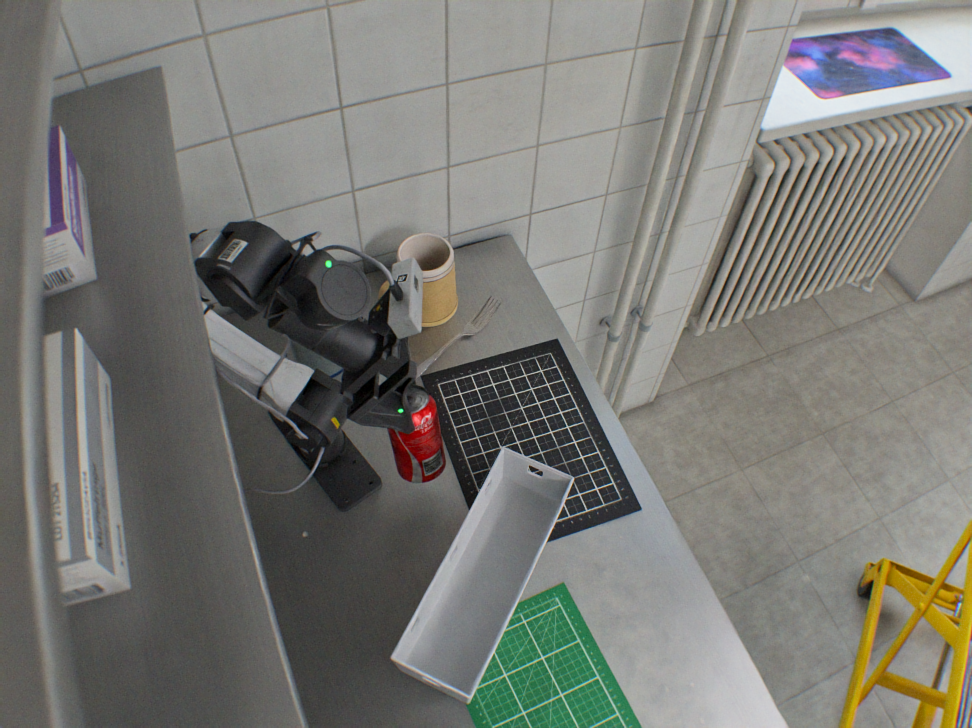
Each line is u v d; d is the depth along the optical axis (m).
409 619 0.865
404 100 0.956
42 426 0.162
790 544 1.840
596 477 0.980
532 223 1.263
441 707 0.804
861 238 1.980
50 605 0.133
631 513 0.952
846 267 2.076
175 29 0.747
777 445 2.014
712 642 0.853
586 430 1.022
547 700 0.810
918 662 1.646
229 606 0.420
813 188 1.641
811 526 1.870
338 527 0.931
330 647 0.840
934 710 1.438
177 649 0.403
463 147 1.065
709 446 2.009
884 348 2.225
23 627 0.125
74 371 0.438
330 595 0.878
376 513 0.944
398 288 0.690
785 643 1.687
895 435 2.037
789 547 1.835
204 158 0.901
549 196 1.224
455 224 1.191
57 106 0.711
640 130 1.177
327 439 0.872
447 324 1.126
